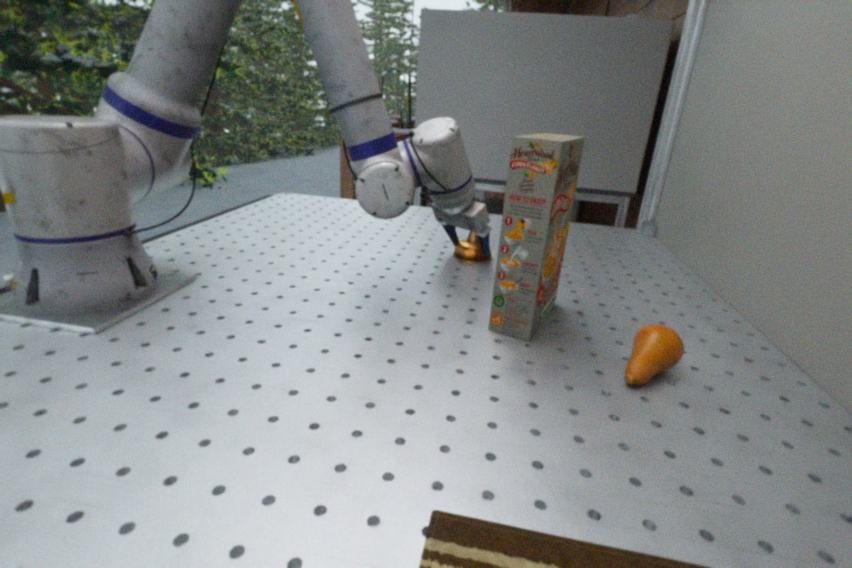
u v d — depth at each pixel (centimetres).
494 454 48.5
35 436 46.4
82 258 68.1
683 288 100.1
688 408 58.5
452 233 109.6
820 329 67.1
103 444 46.0
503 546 38.0
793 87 80.7
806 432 55.5
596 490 44.8
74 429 47.7
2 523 37.3
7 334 64.0
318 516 41.2
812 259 70.6
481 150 230.6
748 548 39.8
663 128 134.5
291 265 97.2
